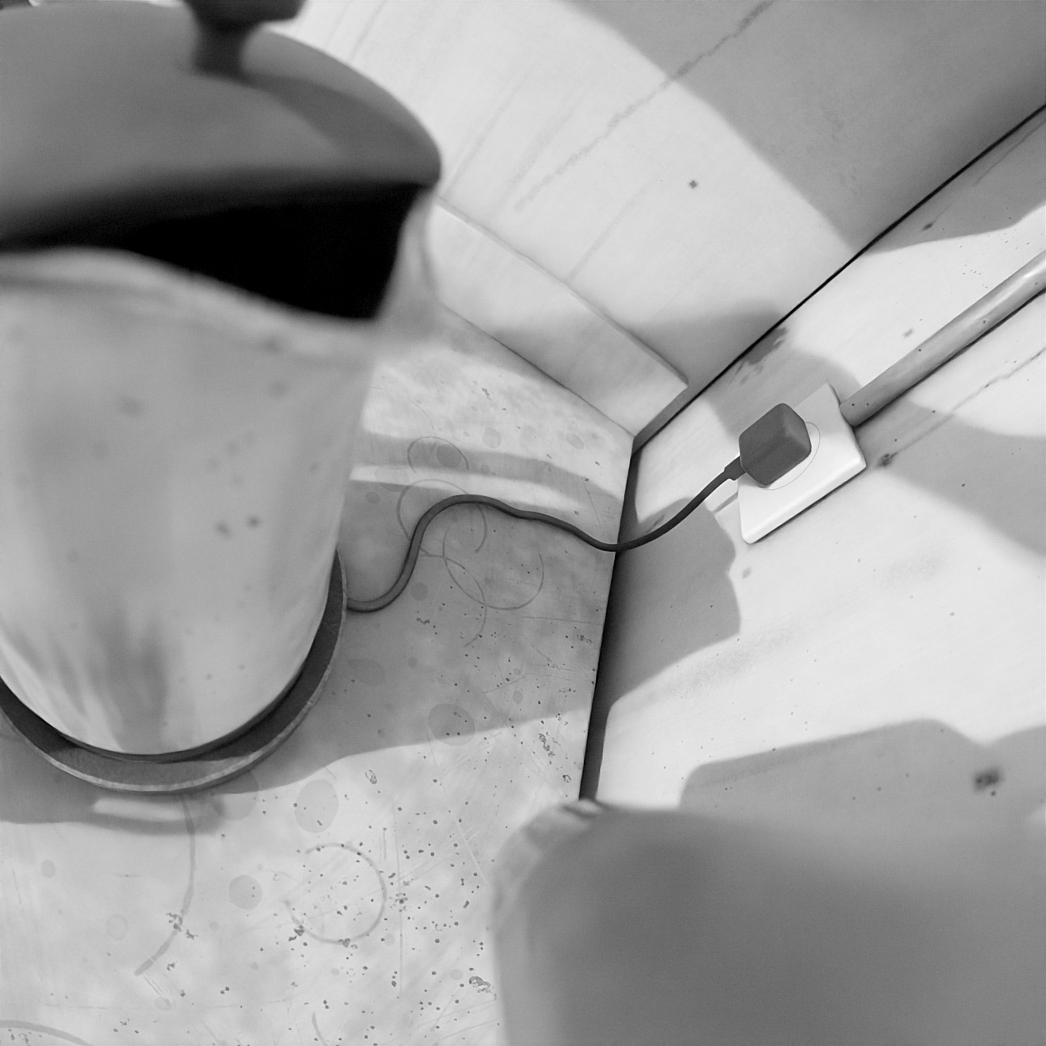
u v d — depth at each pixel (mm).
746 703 241
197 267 121
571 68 275
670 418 513
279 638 131
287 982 131
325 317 138
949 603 178
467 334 416
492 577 311
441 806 220
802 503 267
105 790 121
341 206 110
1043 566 150
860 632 207
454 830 217
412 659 250
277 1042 113
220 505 71
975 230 255
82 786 115
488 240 368
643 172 336
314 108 55
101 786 116
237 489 72
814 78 264
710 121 301
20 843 84
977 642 160
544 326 427
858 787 170
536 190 351
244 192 51
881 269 328
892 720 174
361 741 211
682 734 266
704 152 320
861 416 260
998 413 194
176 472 59
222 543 78
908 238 317
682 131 309
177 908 119
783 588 261
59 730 102
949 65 231
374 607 243
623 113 301
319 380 57
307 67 57
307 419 75
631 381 463
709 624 297
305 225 117
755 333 434
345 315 131
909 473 226
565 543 369
